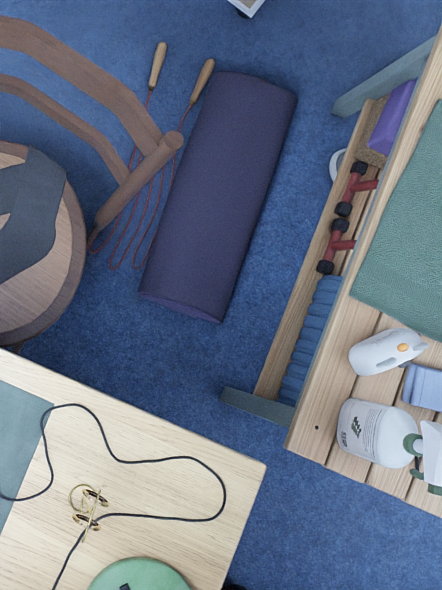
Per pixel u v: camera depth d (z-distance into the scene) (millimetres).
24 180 1260
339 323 1244
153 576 893
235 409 1669
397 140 1343
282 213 1721
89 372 1679
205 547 915
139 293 1646
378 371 1157
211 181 1628
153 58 1765
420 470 1216
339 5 1779
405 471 1216
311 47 1767
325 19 1775
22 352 1685
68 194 1263
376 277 1248
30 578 911
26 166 1263
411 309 1241
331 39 1769
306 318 1481
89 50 1768
